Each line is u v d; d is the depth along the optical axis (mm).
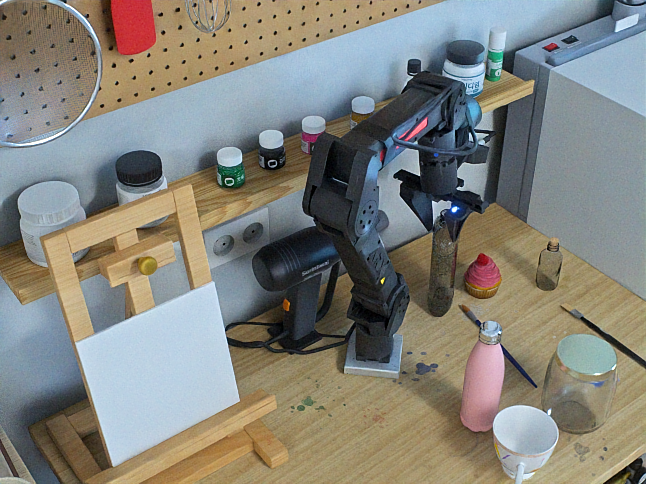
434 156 1410
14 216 1261
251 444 1371
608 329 1584
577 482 1335
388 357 1495
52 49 1154
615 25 1696
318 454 1377
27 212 1186
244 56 1337
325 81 1481
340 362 1526
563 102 1622
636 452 1381
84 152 1278
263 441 1368
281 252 1434
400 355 1514
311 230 1475
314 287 1512
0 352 1361
